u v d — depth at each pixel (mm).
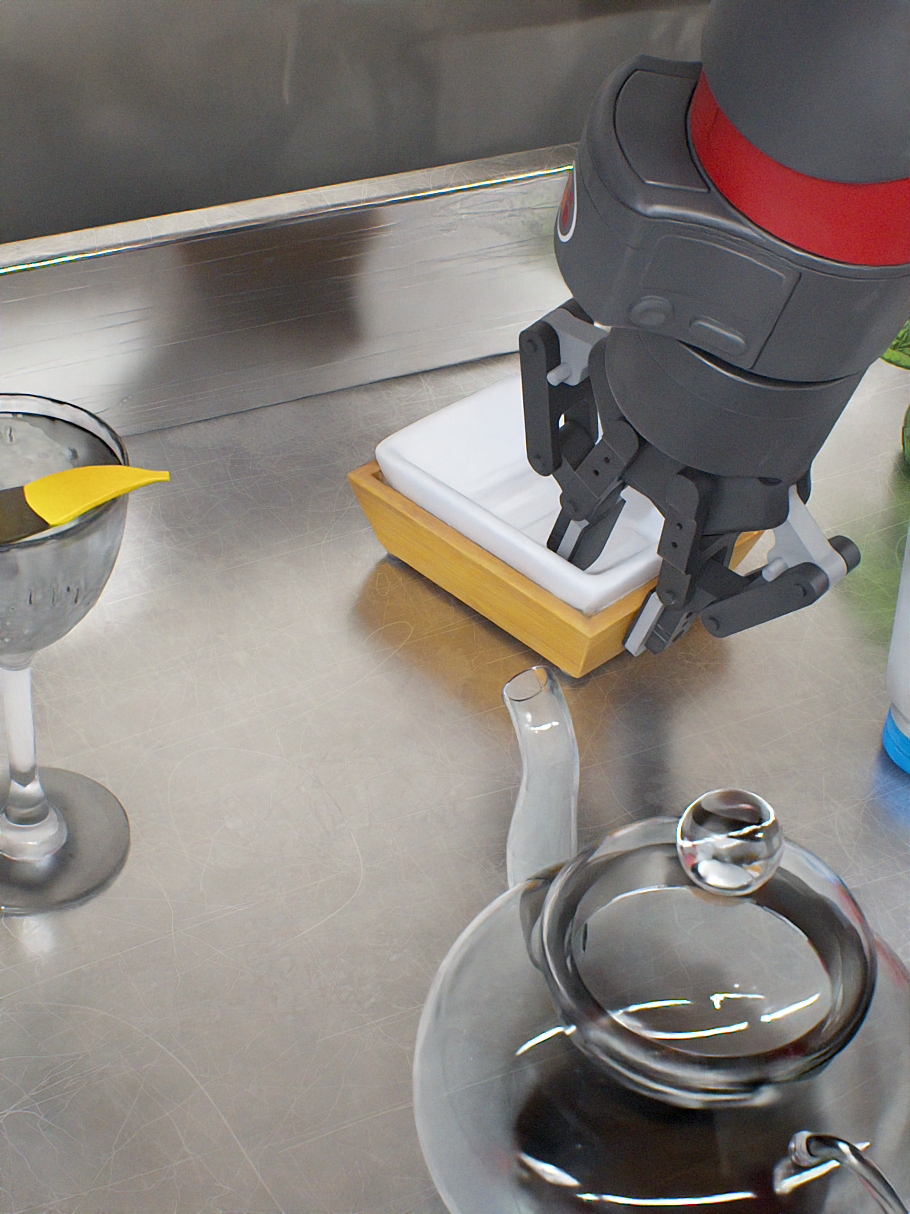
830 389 613
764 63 518
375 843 697
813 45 503
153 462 851
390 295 878
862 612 807
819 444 648
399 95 948
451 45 945
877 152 515
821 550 670
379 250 861
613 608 742
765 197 548
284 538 819
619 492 738
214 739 730
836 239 549
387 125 955
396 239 862
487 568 755
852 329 582
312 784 716
